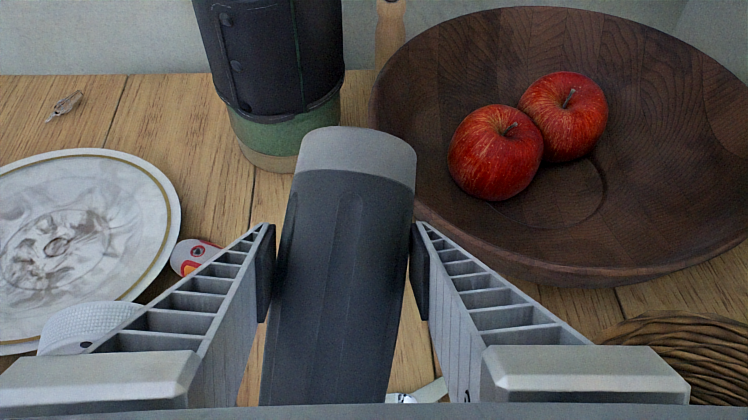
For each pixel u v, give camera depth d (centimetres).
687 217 46.4
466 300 13.0
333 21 44.6
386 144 17.8
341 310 16.4
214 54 44.9
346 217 17.1
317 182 17.5
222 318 11.6
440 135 53.9
